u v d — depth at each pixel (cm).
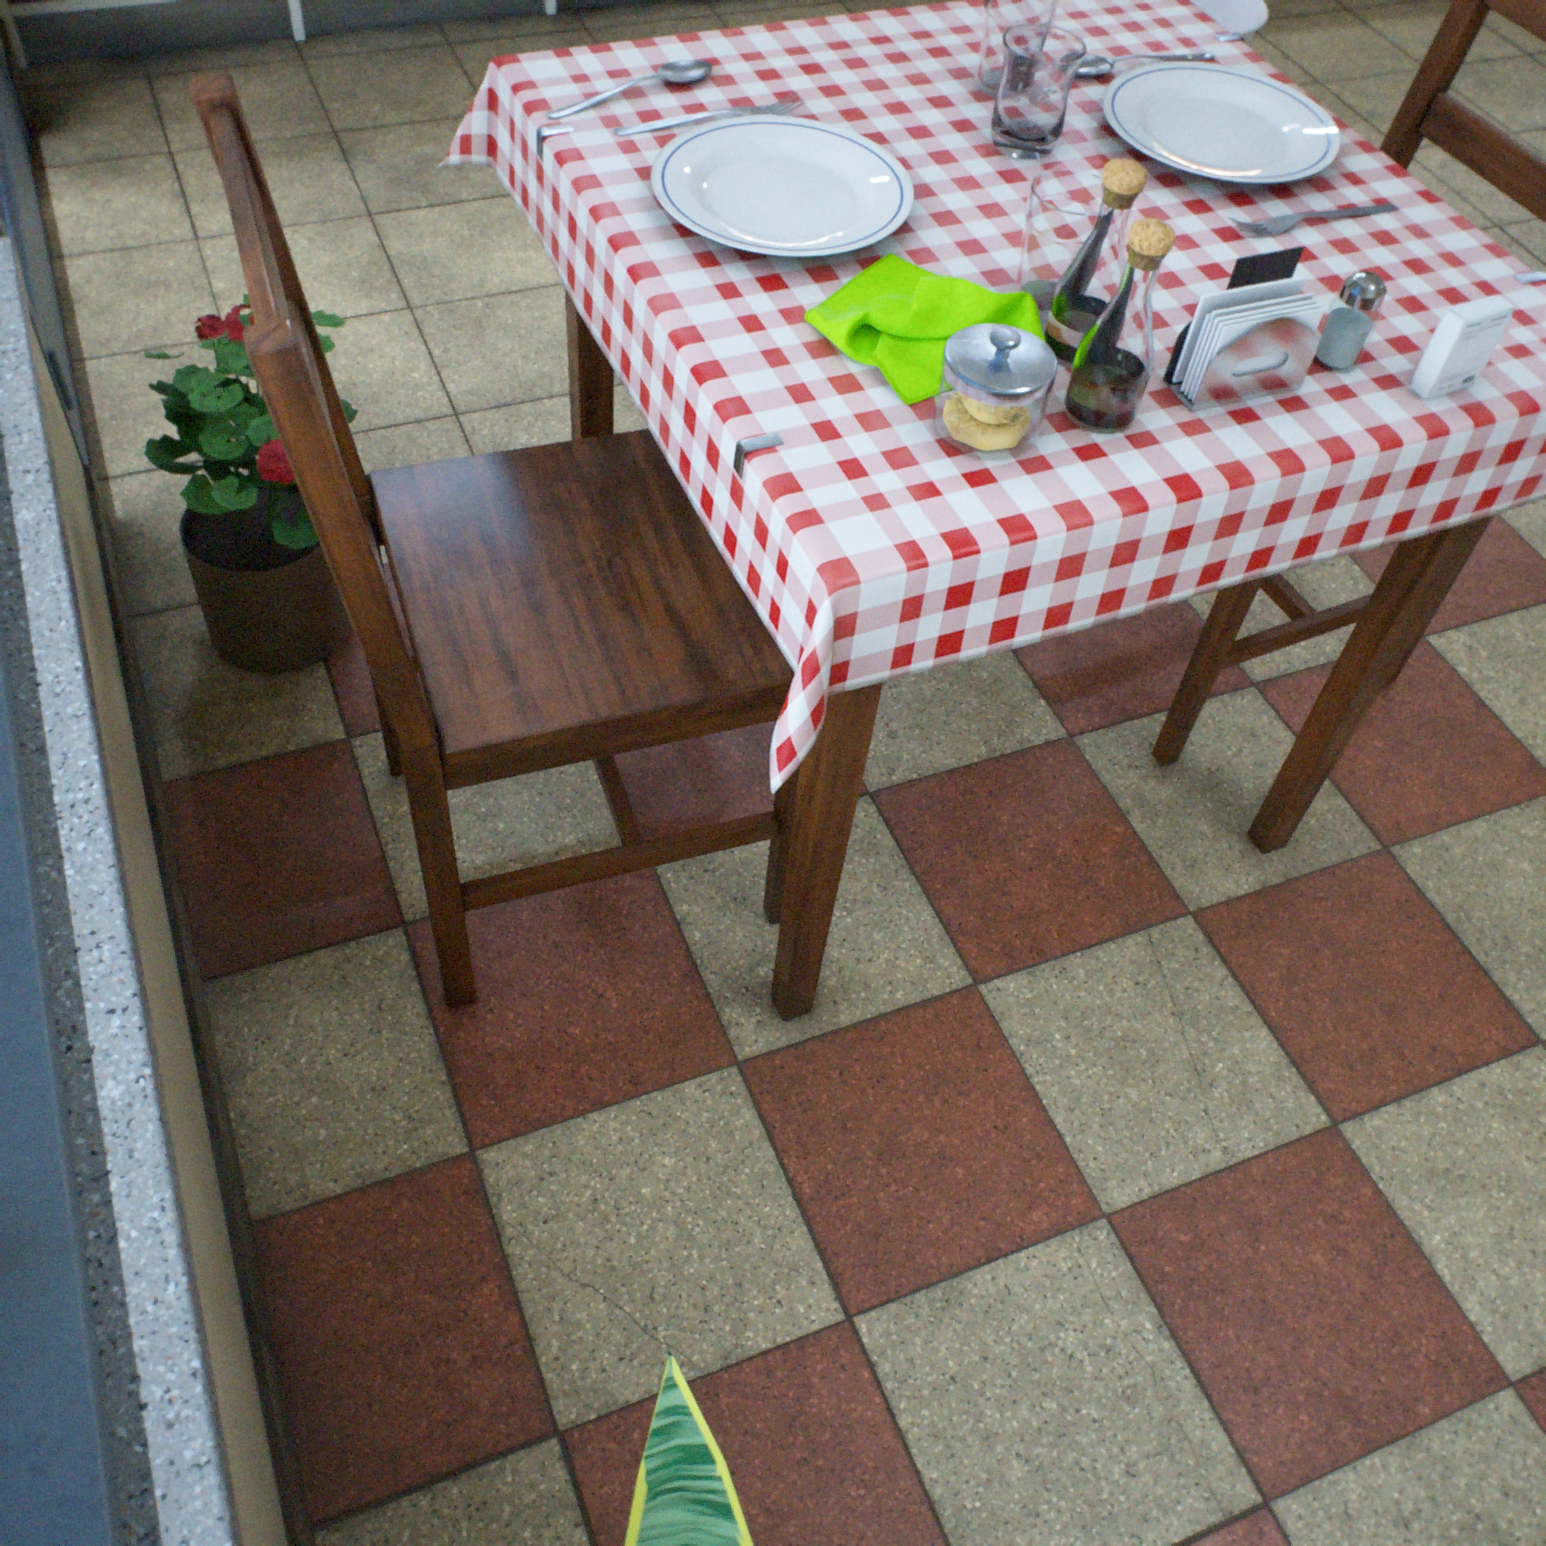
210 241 256.3
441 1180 153.1
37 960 84.3
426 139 283.2
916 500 111.5
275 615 187.2
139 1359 73.3
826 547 107.4
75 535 169.9
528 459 157.2
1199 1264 153.6
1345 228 141.7
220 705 190.9
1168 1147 161.8
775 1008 169.0
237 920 170.8
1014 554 110.7
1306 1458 142.2
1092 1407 143.7
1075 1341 147.6
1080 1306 149.9
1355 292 121.1
